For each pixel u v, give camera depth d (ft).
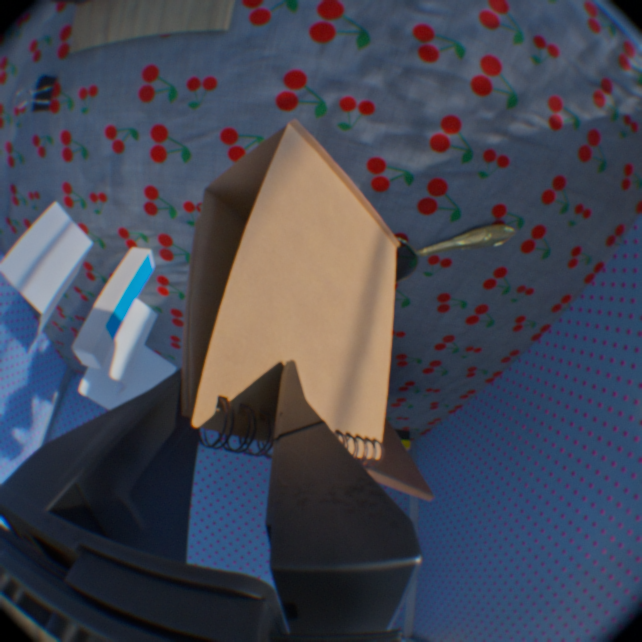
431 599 1.771
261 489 2.504
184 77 0.772
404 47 0.682
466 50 0.646
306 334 0.400
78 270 1.480
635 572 0.419
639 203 0.856
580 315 1.355
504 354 1.827
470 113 0.823
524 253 1.235
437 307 1.557
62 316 1.883
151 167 1.047
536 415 1.559
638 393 0.858
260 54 0.729
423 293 1.492
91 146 0.931
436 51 0.674
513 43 0.572
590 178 0.873
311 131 0.949
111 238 1.325
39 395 2.073
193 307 0.346
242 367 0.313
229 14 0.584
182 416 0.290
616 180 0.828
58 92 0.685
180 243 1.351
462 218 1.155
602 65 0.474
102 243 1.349
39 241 1.032
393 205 1.152
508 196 1.041
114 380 1.939
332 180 0.504
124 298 1.204
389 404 2.408
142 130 0.915
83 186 1.079
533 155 0.883
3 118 0.655
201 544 2.047
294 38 0.686
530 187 0.988
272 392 0.341
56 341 2.199
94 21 0.467
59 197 1.106
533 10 0.432
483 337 1.712
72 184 1.062
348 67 0.761
